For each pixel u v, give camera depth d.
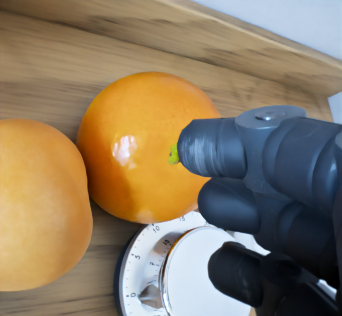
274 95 0.314
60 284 0.171
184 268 0.164
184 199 0.156
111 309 0.180
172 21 0.222
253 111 0.080
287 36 0.271
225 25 0.232
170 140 0.146
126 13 0.210
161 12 0.213
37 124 0.131
